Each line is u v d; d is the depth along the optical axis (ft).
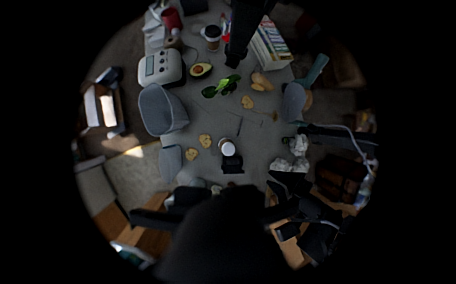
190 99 1.186
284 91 1.195
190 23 0.925
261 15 0.238
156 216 0.194
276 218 0.208
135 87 3.031
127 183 3.767
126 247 1.107
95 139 3.127
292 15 2.707
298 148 1.203
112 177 3.620
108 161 3.438
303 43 2.540
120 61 2.598
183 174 1.364
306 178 4.644
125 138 3.385
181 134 1.258
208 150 1.329
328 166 3.656
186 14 0.828
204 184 1.305
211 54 1.084
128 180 3.742
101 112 2.938
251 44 1.066
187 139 1.278
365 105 3.598
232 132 1.312
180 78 0.950
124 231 1.613
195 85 1.156
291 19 2.784
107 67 2.510
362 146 0.427
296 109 1.002
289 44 3.067
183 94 1.164
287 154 1.453
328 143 0.838
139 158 3.604
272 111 1.303
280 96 1.271
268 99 1.267
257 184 1.501
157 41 0.856
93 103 1.711
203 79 1.150
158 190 3.966
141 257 1.140
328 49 2.240
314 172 4.663
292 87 1.004
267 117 1.313
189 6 0.707
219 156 1.357
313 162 4.482
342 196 2.704
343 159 3.397
